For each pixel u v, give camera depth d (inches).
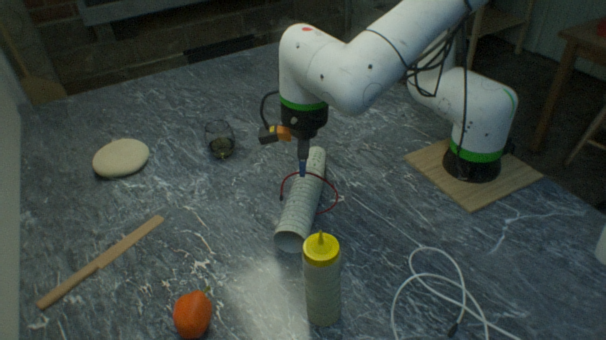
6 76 57.63
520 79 129.06
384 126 53.47
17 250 39.87
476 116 39.62
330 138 52.06
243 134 53.70
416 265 36.76
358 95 26.36
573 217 40.08
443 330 32.01
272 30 115.71
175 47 105.46
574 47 83.90
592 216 40.05
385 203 42.84
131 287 36.50
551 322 32.03
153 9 90.28
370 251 38.21
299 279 36.27
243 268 37.47
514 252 37.28
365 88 26.41
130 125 56.75
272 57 70.93
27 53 91.40
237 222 41.85
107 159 47.38
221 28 108.11
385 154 49.04
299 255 38.27
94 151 52.52
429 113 55.25
